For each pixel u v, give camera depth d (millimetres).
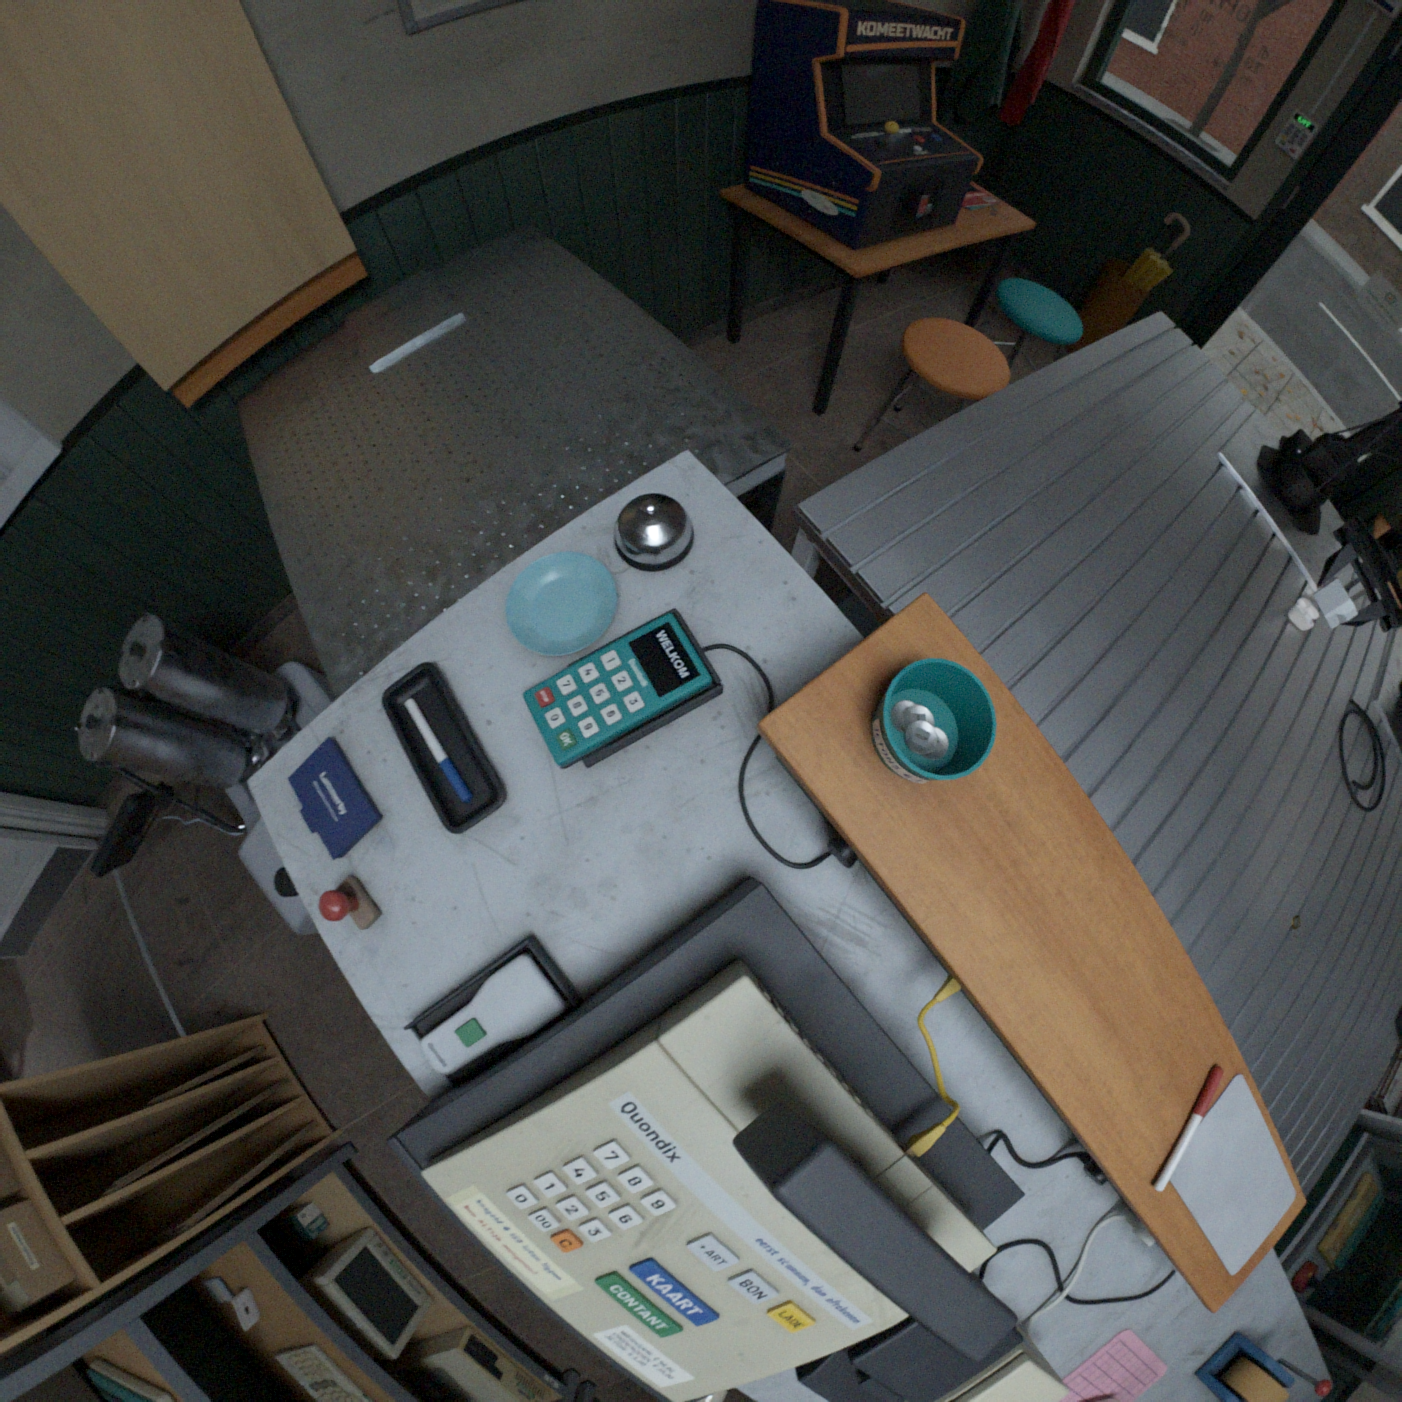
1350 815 619
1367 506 1241
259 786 541
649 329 860
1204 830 614
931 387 1816
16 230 257
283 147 498
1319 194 689
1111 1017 365
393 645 719
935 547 695
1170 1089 345
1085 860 395
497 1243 327
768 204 1209
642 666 537
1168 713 652
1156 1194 319
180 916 1325
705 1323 296
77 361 536
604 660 535
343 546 755
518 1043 483
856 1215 207
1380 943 561
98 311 473
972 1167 375
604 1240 321
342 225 706
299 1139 1047
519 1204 326
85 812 1274
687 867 537
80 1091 629
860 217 1050
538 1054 397
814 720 417
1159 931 381
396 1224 1138
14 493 565
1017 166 1582
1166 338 858
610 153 975
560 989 487
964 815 403
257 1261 646
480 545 754
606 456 791
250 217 566
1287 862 602
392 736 559
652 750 562
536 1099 380
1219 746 643
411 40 485
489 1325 985
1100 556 704
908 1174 320
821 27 650
